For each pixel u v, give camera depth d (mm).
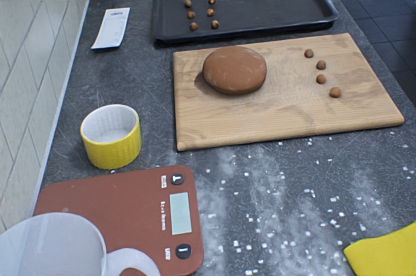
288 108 737
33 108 684
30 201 639
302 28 963
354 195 617
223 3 1079
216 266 550
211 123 722
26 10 689
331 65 821
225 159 687
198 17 1035
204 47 939
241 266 548
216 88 766
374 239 553
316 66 818
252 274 538
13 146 595
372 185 628
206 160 689
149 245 551
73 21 983
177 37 930
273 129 702
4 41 595
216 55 791
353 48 858
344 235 570
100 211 597
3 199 550
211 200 629
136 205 600
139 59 922
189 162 688
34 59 707
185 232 561
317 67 814
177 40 951
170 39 947
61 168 698
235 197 630
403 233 558
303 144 700
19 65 641
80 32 1026
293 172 657
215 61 775
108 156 671
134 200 607
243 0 1084
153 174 640
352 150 682
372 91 755
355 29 950
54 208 606
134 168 687
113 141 660
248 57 775
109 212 594
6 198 559
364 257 527
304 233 577
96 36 1008
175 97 789
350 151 681
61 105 821
